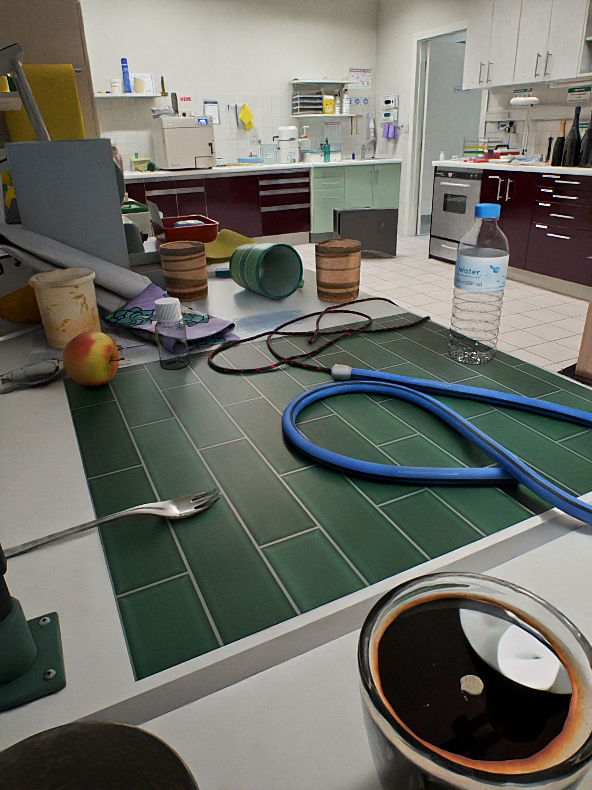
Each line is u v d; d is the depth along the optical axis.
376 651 0.200
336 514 0.392
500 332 3.354
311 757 0.238
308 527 0.380
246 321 0.805
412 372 0.618
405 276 4.708
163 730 0.251
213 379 0.616
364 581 0.332
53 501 0.417
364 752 0.240
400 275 4.745
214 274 1.065
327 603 0.319
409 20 5.660
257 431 0.505
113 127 5.363
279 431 0.504
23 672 0.273
